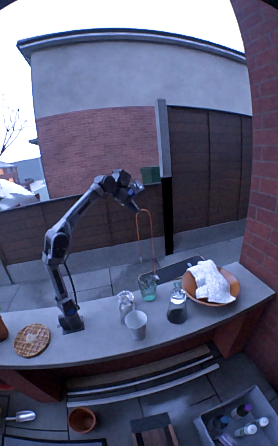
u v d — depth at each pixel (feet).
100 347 1.833
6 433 1.338
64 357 1.687
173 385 2.620
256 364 2.598
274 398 1.814
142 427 1.902
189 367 2.957
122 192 2.189
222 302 1.989
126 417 2.105
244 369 2.616
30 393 1.984
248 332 2.683
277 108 1.569
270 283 2.345
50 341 1.892
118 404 2.353
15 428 1.522
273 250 2.240
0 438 1.169
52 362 1.609
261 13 0.854
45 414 1.998
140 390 2.613
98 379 2.816
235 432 1.444
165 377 2.826
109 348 1.818
